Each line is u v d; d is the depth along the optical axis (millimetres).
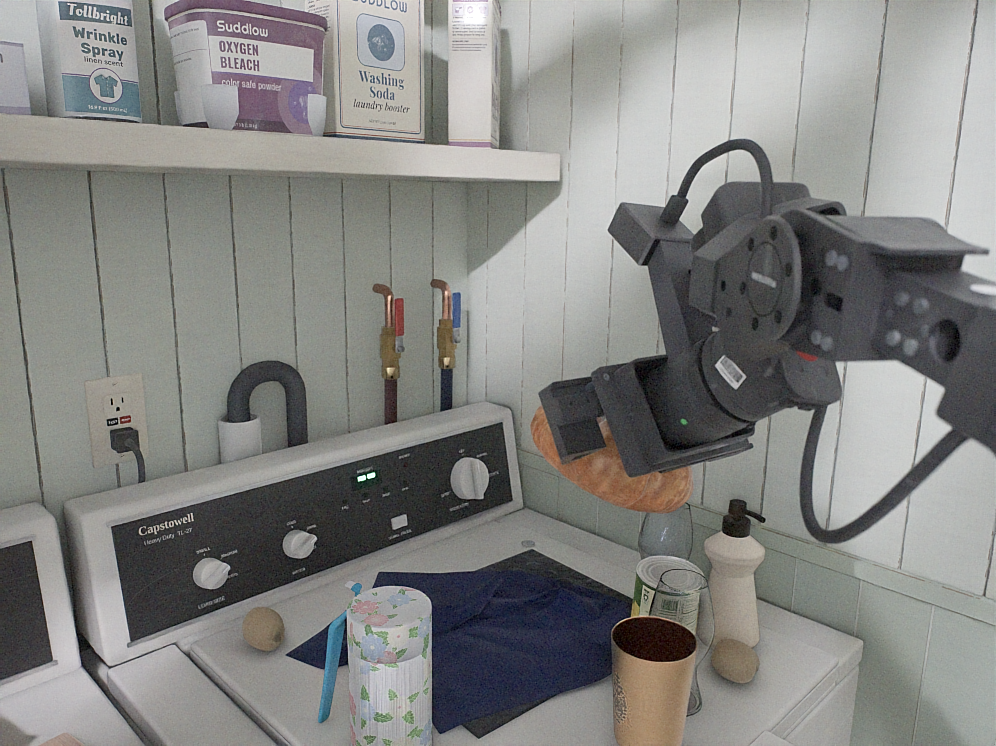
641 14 1069
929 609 911
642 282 1131
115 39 815
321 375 1211
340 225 1191
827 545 990
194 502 947
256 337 1123
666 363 483
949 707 911
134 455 1023
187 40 838
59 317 937
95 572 871
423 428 1209
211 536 961
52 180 908
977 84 804
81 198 933
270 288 1126
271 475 1022
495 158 1068
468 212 1369
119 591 888
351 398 1259
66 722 785
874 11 862
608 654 883
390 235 1261
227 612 974
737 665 827
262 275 1114
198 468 1094
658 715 695
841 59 894
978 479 856
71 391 960
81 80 795
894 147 868
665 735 703
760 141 976
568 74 1171
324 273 1185
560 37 1172
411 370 1337
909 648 934
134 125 736
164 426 1050
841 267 311
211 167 795
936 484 887
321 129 926
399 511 1159
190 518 944
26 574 840
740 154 997
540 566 1093
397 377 1256
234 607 978
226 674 846
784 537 1018
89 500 909
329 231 1179
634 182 1116
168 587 923
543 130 1221
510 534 1205
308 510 1055
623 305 1161
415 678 681
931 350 284
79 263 943
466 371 1430
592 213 1177
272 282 1127
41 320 924
